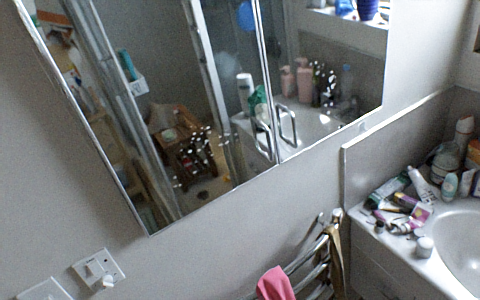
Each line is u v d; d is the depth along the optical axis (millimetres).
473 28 1046
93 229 727
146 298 912
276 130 815
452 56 1112
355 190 1177
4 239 639
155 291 917
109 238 759
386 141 1131
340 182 1125
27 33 506
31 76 537
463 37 1093
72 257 733
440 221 1132
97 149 628
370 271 1293
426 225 1121
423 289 1054
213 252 964
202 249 934
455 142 1220
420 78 1078
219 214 903
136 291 880
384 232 1130
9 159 578
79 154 635
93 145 637
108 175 682
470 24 1060
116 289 842
